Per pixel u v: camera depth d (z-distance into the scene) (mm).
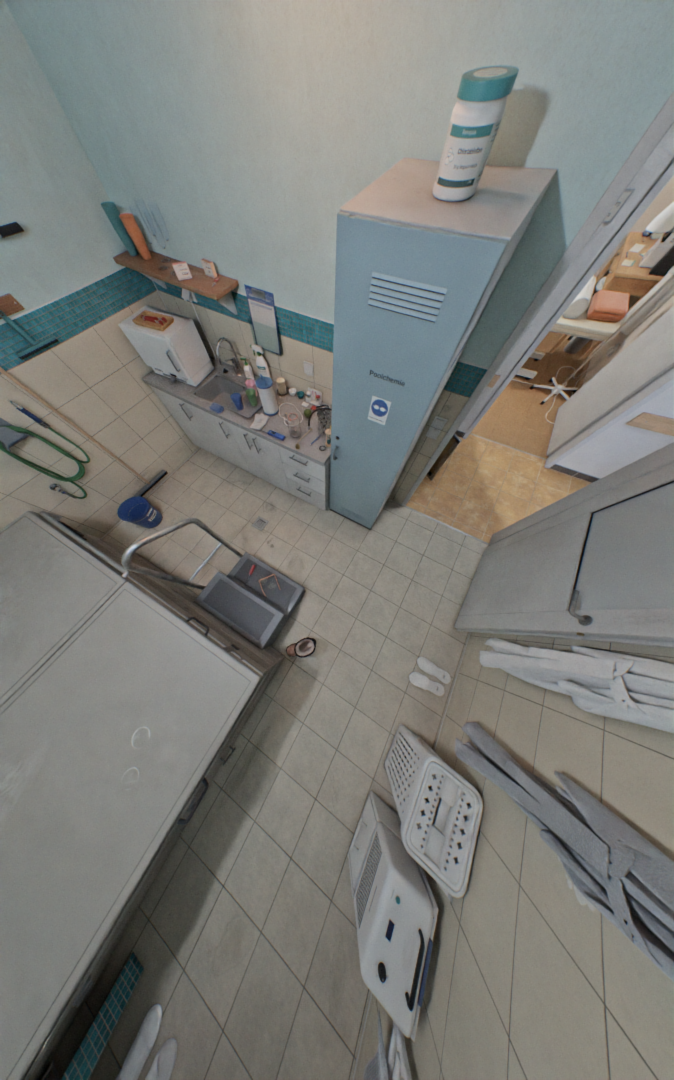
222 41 884
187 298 1684
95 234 1507
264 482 2614
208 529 1544
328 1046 1257
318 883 1430
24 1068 757
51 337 1499
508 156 757
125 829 905
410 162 815
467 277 650
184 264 1410
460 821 1124
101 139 1295
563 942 788
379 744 1665
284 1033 1270
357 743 1670
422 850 1091
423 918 1041
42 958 813
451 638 1929
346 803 1553
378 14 721
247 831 1516
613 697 849
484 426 2885
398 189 731
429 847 1110
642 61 623
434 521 2371
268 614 1691
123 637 1154
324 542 2301
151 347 1742
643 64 624
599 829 702
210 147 1082
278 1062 1247
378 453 1356
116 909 840
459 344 792
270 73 872
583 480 2531
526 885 911
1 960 816
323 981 1315
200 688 1071
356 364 996
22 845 899
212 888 1435
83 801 935
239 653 1286
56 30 1108
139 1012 1308
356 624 1986
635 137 672
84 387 1749
